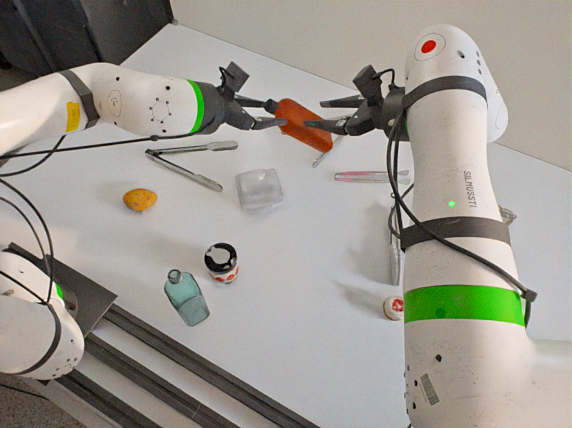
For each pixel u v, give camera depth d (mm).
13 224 1230
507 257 441
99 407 938
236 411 975
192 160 1367
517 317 418
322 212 1268
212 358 1037
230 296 1123
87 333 1020
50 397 987
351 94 1542
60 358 769
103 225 1233
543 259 1196
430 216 472
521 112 1296
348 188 1317
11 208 1259
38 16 2172
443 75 532
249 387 966
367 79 750
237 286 1139
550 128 1289
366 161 1376
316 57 1528
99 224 1234
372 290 1138
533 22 1088
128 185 1310
